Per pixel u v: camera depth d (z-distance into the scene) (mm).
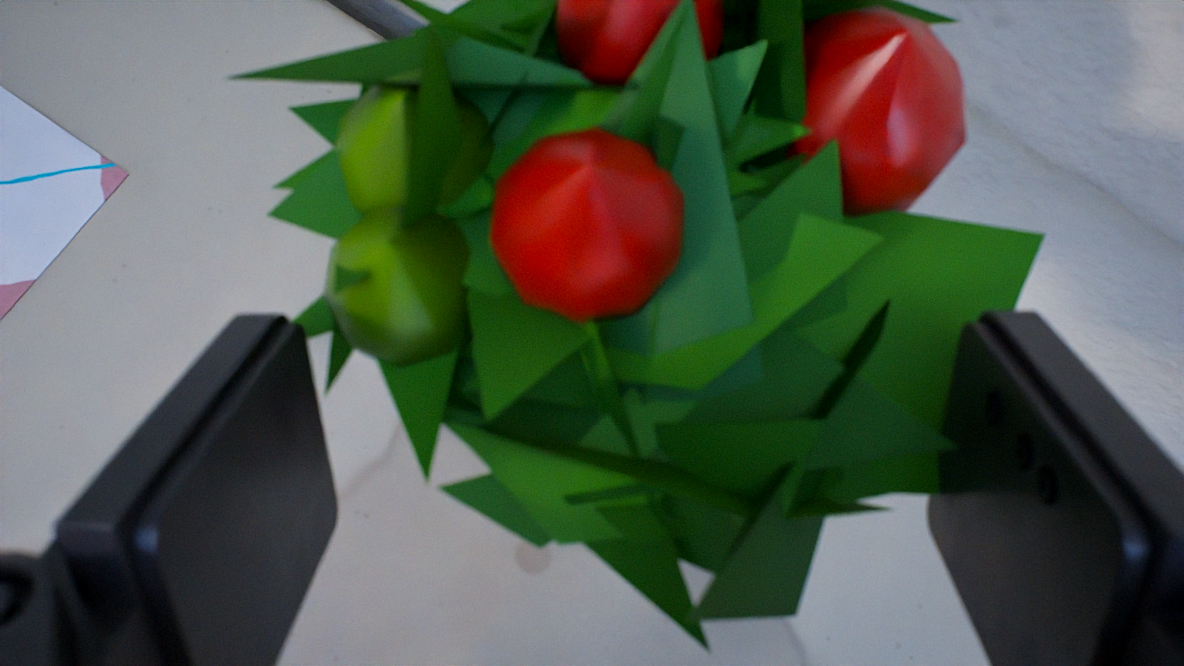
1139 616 67
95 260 289
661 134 93
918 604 292
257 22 315
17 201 289
